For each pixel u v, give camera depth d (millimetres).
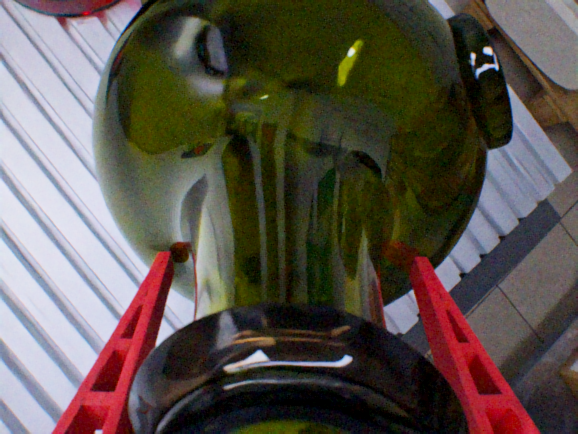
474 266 430
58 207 365
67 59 376
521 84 1324
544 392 1065
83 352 359
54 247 362
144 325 115
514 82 1320
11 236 367
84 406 97
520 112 453
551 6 1009
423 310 132
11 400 346
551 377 1072
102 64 393
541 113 1264
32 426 347
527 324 1260
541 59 1140
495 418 103
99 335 362
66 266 362
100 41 383
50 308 357
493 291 1249
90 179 372
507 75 1318
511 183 444
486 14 1183
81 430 97
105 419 101
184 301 377
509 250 441
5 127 363
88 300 363
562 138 1335
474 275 431
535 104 1259
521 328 1255
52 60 385
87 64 379
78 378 368
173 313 376
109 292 368
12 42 369
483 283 432
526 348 1253
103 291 377
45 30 375
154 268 133
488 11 1171
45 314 356
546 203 453
